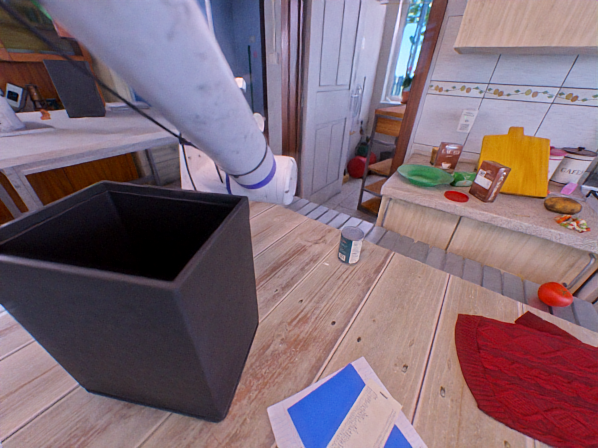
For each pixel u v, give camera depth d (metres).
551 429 0.399
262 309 0.588
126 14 0.137
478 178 0.884
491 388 0.451
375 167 2.282
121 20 0.139
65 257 0.358
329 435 0.389
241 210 0.355
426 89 1.228
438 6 1.064
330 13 1.653
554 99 1.004
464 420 0.413
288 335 0.533
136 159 2.546
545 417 0.414
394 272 0.713
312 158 2.130
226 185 0.473
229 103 0.241
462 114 1.137
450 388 0.454
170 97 0.198
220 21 3.246
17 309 0.296
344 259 0.725
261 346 0.510
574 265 0.766
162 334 0.268
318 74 1.789
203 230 0.420
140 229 0.444
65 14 0.133
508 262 0.867
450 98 1.191
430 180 1.010
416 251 0.804
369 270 0.717
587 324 0.586
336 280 0.678
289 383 0.452
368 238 0.857
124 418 0.399
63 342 0.327
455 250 0.954
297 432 0.391
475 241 0.898
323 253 0.776
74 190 2.208
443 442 0.387
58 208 0.345
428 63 1.168
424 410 0.423
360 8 1.897
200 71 0.193
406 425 0.404
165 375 0.329
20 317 0.307
